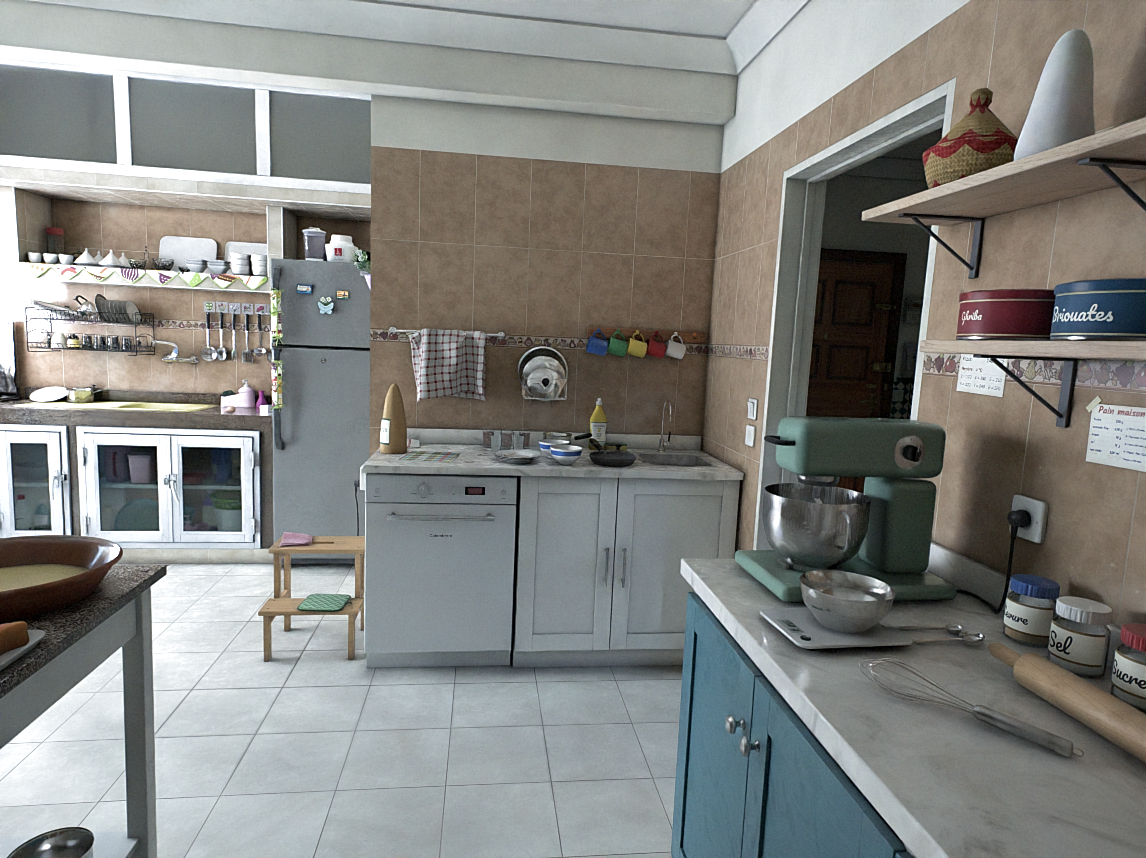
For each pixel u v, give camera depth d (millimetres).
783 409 2757
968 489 1612
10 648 1266
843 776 1019
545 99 3096
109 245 4365
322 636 3261
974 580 1556
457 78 3037
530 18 2948
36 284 4345
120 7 2835
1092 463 1293
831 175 2569
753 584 1563
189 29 2887
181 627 3298
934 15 1793
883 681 1132
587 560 2951
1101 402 1278
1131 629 1098
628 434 3477
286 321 3906
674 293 3429
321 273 3895
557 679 2947
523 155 3256
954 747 953
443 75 3028
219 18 2882
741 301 3057
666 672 3054
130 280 4087
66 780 2187
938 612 1448
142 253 4394
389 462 2824
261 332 4540
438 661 3009
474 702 2734
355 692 2772
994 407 1538
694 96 3171
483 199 3260
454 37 2993
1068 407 1341
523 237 3305
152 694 1772
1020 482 1460
